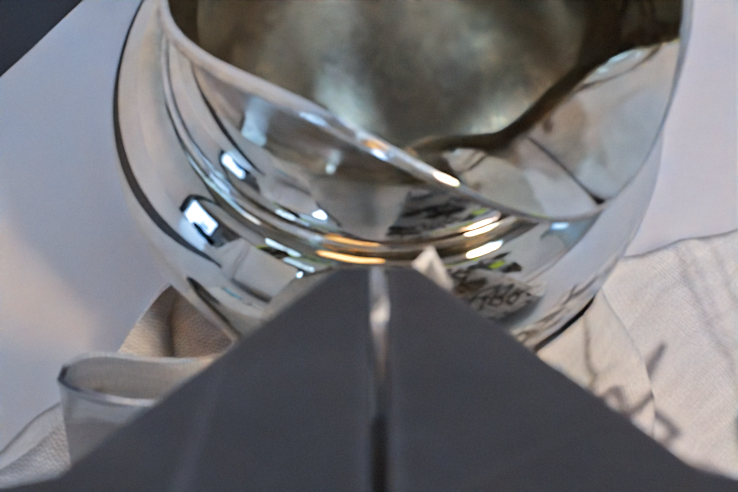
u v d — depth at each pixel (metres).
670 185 0.311
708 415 0.290
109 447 0.102
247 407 0.108
